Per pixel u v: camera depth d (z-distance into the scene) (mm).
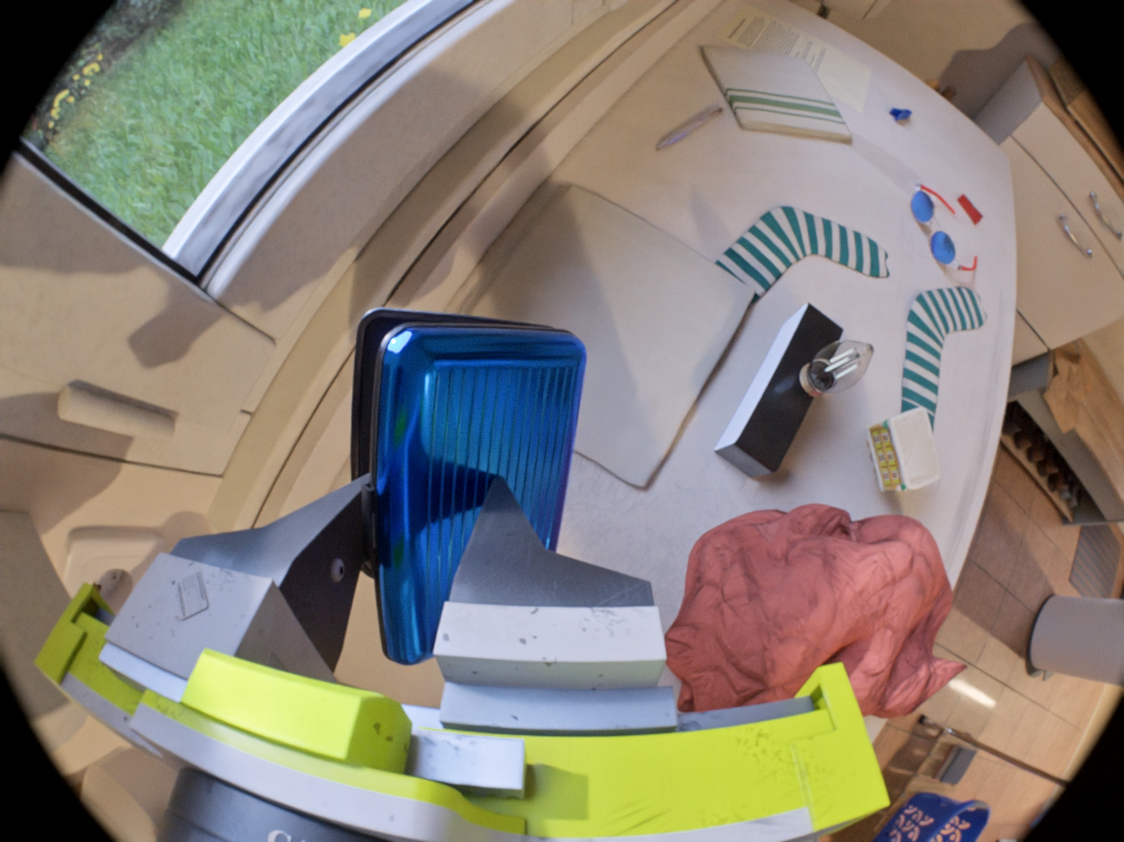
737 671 267
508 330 131
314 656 88
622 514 375
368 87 196
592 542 371
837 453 384
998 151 481
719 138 447
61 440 120
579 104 384
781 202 432
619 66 397
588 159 438
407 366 104
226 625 65
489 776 51
